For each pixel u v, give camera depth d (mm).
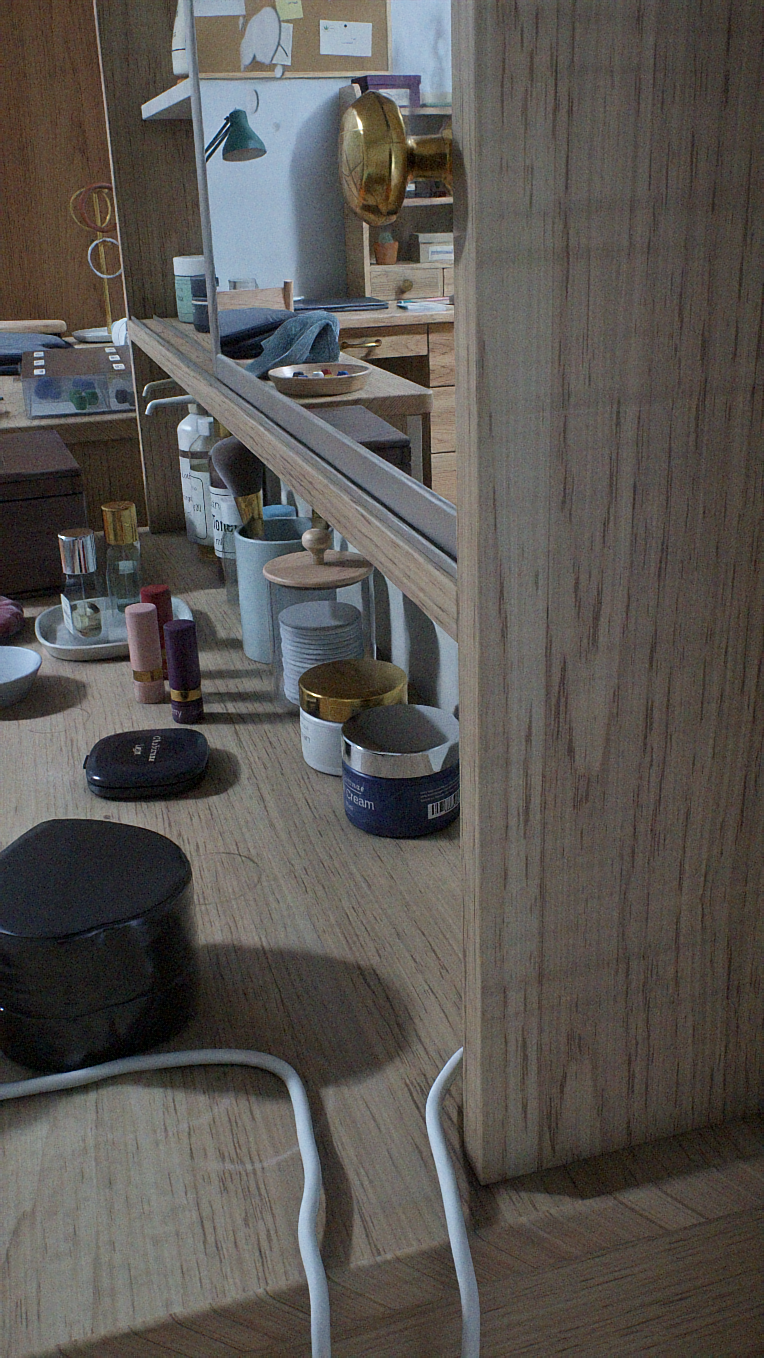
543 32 304
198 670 808
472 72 304
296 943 574
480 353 327
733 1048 445
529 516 348
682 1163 438
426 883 620
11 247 2033
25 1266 406
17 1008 483
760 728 398
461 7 305
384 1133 457
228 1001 535
